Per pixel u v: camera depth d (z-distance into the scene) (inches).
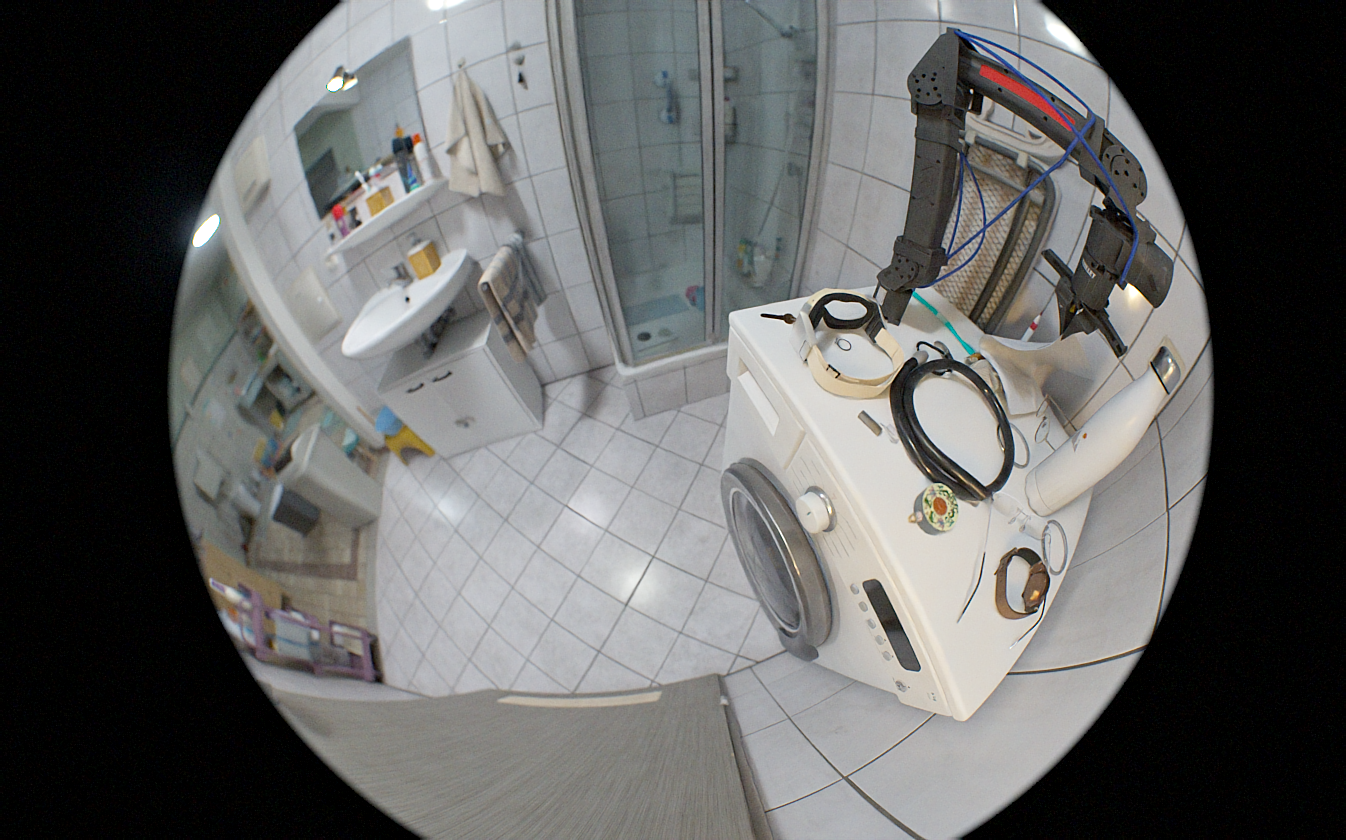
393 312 29.39
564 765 6.58
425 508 39.65
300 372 23.10
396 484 42.12
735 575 35.12
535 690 22.81
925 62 4.57
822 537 12.77
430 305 25.55
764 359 14.29
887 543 8.17
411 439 42.50
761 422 16.94
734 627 30.38
